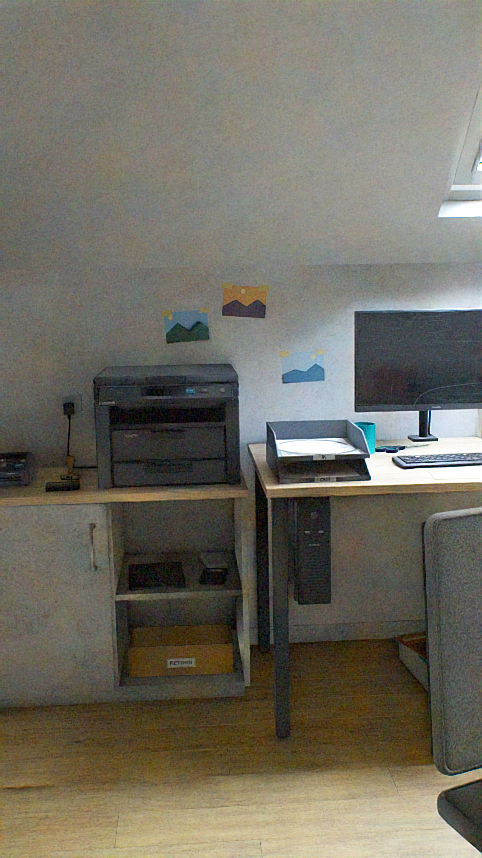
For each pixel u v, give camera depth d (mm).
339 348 3055
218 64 2390
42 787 2279
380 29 2337
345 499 3137
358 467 2566
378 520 3157
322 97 2490
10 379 2996
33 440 3032
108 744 2491
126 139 2562
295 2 2264
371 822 2101
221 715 2650
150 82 2421
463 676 1412
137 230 2838
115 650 2687
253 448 2963
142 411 2891
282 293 3014
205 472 2641
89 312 2980
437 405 2881
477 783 1424
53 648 2653
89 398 3023
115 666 2694
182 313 3000
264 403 3066
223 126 2547
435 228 2908
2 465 2713
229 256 2953
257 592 3075
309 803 2184
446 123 2585
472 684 1419
